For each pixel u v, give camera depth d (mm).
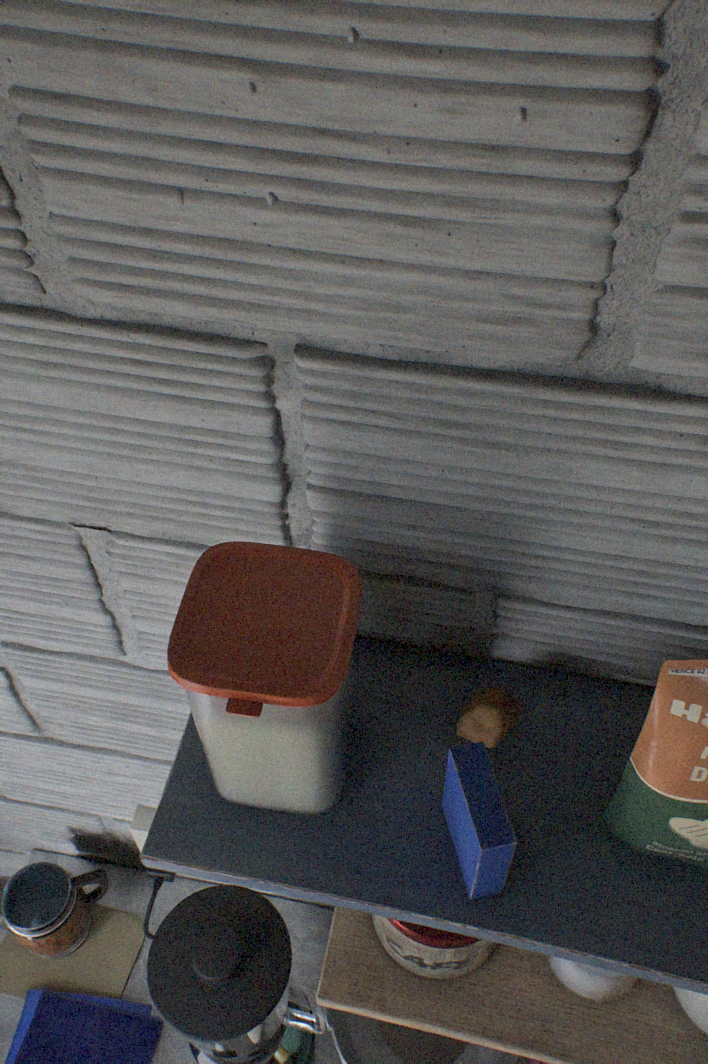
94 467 740
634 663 792
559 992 965
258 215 535
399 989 969
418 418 628
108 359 647
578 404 592
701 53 436
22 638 988
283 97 481
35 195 564
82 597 900
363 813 753
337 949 991
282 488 716
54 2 475
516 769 771
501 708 762
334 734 672
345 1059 1131
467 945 888
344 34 455
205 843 744
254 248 553
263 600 642
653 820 686
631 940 697
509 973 975
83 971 1423
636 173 480
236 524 760
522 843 737
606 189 483
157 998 1045
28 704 1126
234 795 752
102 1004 1389
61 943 1379
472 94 460
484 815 649
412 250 530
